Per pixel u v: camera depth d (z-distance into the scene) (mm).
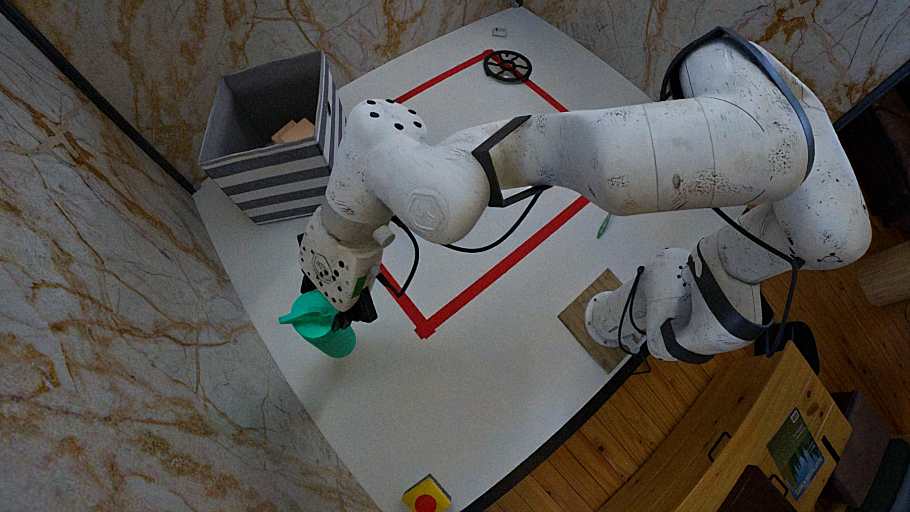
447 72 1037
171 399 333
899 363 1339
